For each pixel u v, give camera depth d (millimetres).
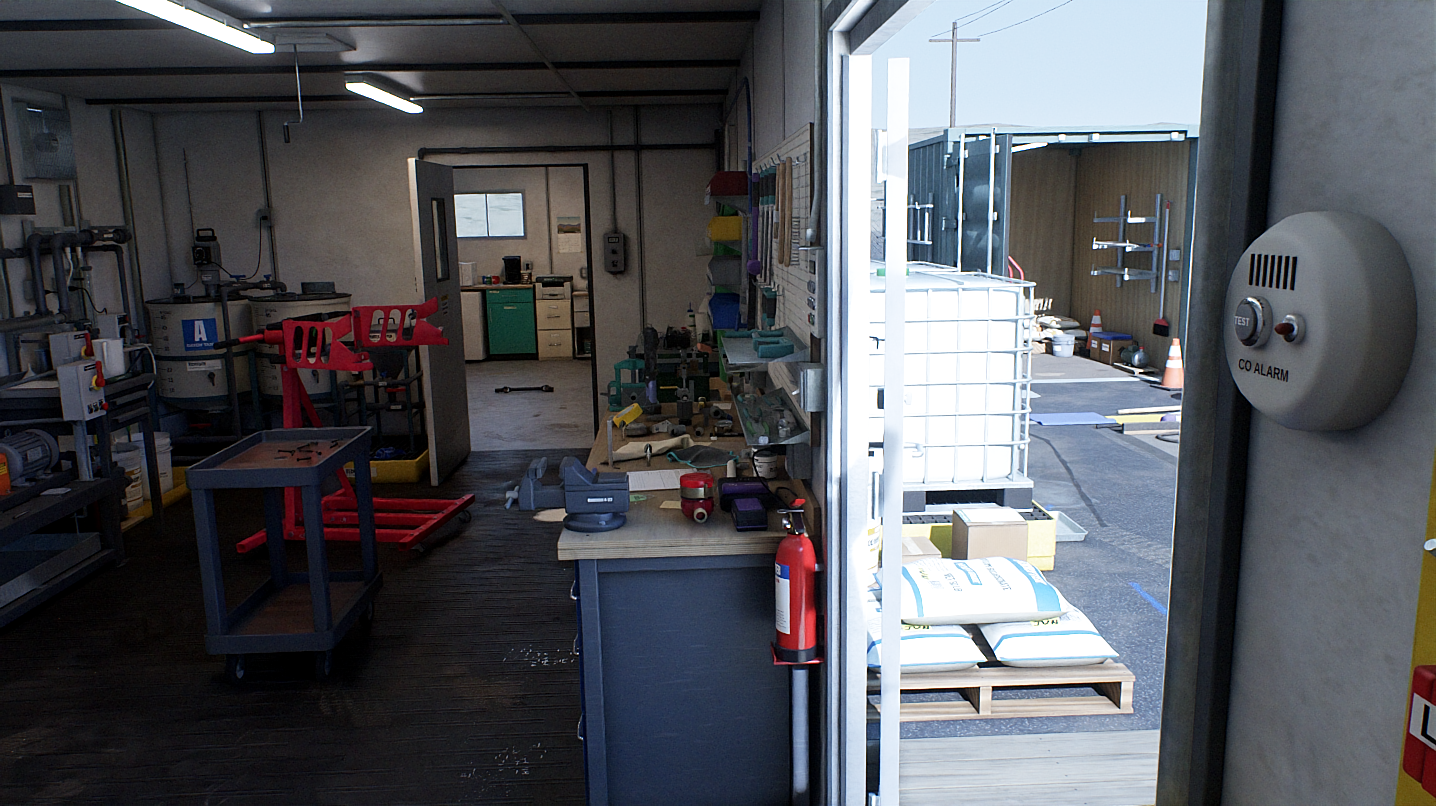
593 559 2488
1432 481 416
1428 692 369
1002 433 4797
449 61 4946
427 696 3628
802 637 2401
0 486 4563
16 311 5441
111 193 6384
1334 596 521
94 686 3758
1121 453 6998
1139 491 6057
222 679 3795
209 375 6517
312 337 5368
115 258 6410
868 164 2157
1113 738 3250
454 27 4074
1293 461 553
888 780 2416
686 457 3257
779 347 2482
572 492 2554
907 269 5054
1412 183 458
